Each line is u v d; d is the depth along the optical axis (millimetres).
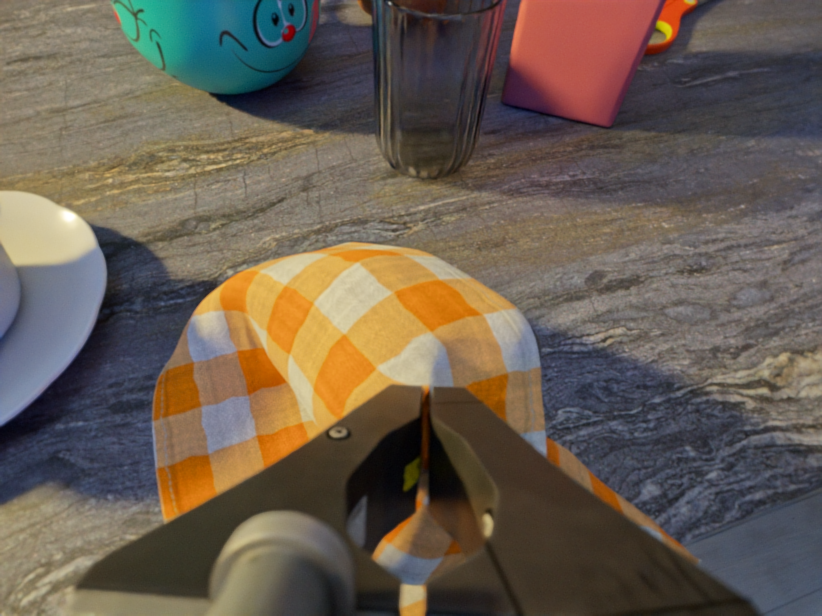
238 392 230
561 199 310
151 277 266
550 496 88
